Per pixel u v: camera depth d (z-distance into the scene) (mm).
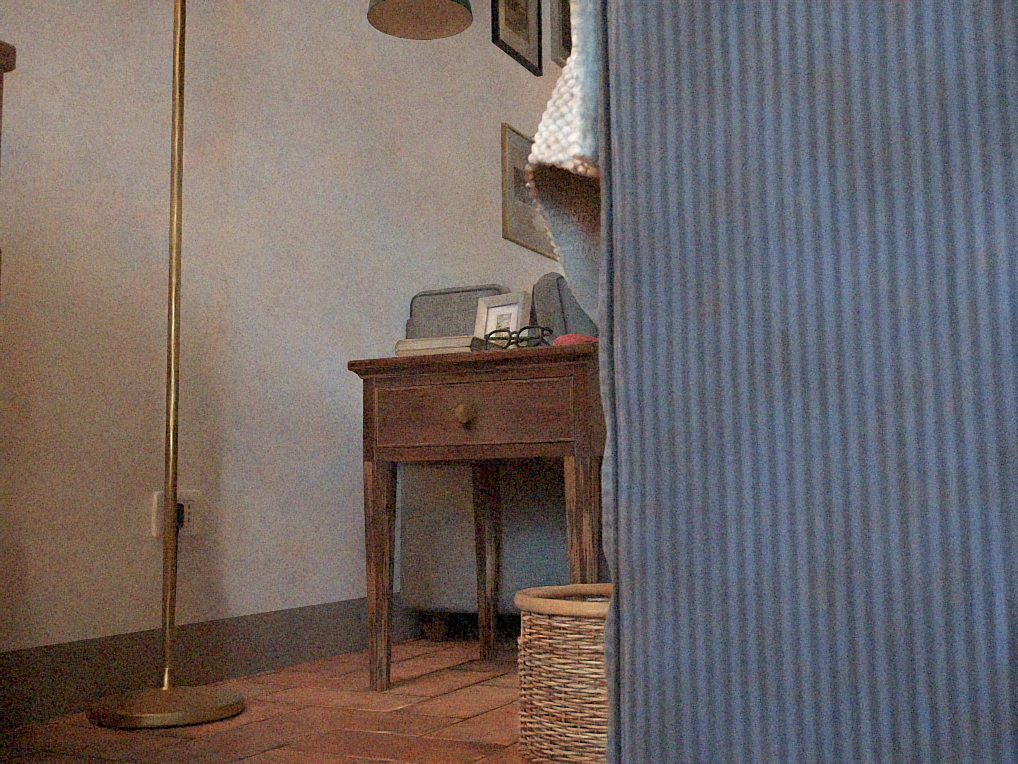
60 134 1773
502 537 2433
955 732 721
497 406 1844
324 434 2355
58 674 1712
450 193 2900
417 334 2625
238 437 2112
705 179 826
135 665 1851
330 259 2409
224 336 2092
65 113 1784
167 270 1968
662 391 831
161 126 1974
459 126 2964
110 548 1818
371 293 2544
